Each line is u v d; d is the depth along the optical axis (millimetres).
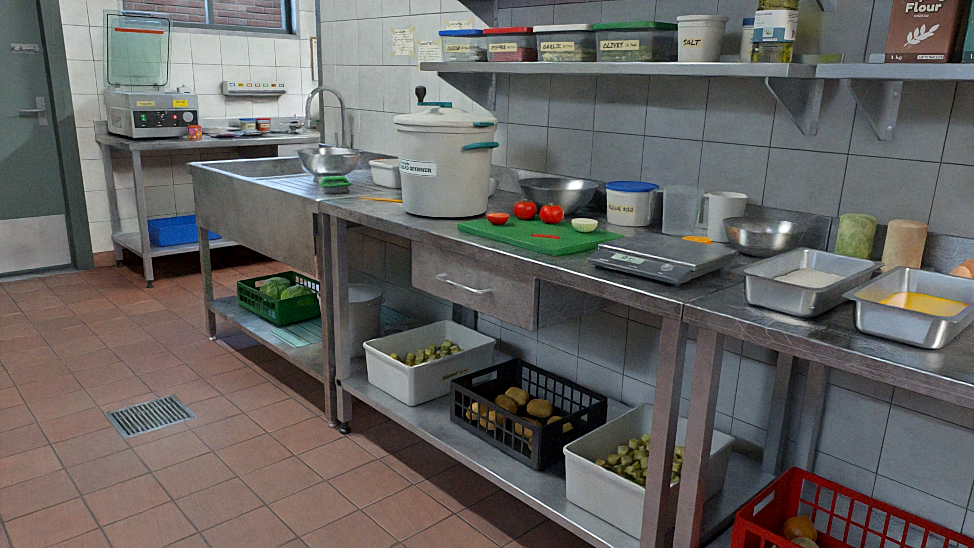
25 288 4123
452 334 2675
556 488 1860
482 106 2592
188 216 4641
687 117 2035
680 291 1413
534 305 1669
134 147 3927
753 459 2065
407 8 2903
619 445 1966
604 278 1492
